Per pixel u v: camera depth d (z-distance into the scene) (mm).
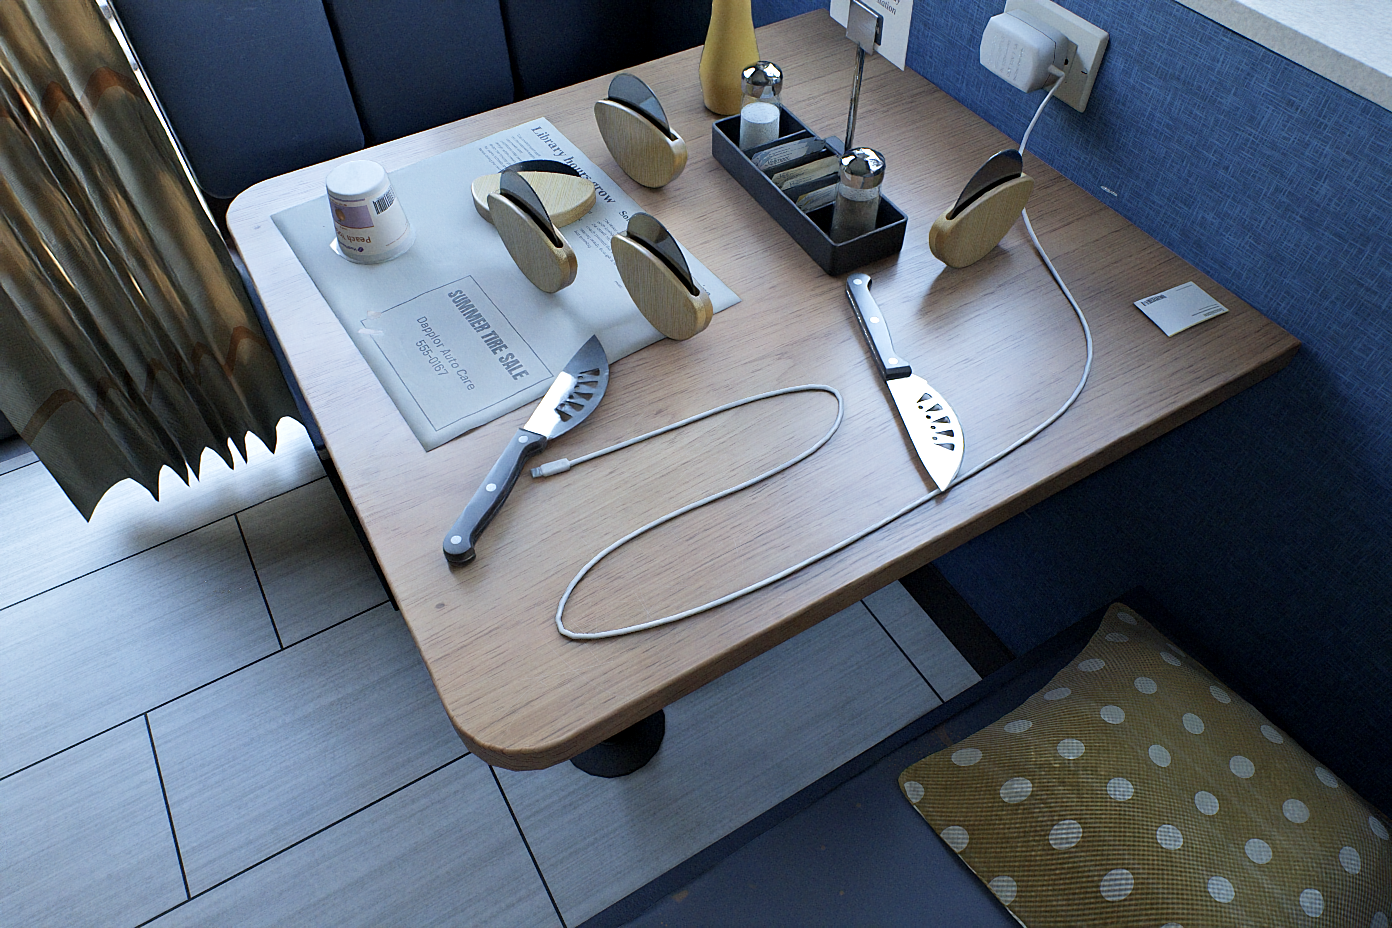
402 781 1287
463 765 1300
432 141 913
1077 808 720
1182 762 731
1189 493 895
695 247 807
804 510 634
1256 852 691
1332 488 761
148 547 1533
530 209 722
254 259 806
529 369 719
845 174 735
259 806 1269
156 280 1372
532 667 565
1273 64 667
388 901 1192
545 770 1294
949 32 924
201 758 1311
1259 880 678
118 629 1440
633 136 830
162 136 1202
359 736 1328
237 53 1156
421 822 1253
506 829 1245
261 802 1272
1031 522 1129
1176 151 761
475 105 1368
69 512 1579
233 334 1490
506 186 738
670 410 692
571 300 766
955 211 729
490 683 559
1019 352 724
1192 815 705
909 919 751
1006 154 725
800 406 692
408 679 1381
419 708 1353
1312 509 785
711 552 614
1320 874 678
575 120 932
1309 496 783
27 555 1526
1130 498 967
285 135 1253
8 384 1330
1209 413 837
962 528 628
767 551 614
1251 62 680
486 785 1282
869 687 1363
